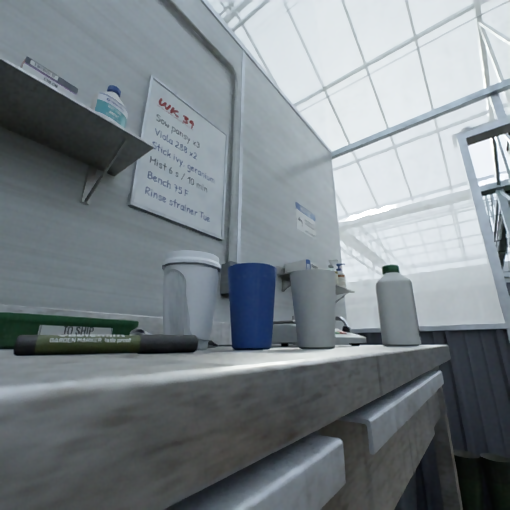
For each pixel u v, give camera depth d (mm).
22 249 592
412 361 384
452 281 1681
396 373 309
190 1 1221
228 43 1407
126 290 758
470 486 1255
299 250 1593
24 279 586
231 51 1415
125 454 77
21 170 616
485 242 1585
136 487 77
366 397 226
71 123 595
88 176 728
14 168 607
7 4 645
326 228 1975
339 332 652
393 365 305
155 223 872
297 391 149
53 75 594
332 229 2064
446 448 698
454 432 1486
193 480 92
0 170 586
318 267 1445
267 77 1676
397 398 294
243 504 103
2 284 556
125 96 867
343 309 1947
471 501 1242
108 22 866
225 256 1098
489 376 1453
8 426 59
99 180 683
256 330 403
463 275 1654
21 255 589
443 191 1828
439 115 1936
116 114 692
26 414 62
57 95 527
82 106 553
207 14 1307
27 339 198
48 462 63
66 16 761
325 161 2225
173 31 1097
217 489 113
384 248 1976
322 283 458
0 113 566
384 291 688
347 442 249
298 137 1888
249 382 122
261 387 127
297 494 127
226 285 1026
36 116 575
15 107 552
